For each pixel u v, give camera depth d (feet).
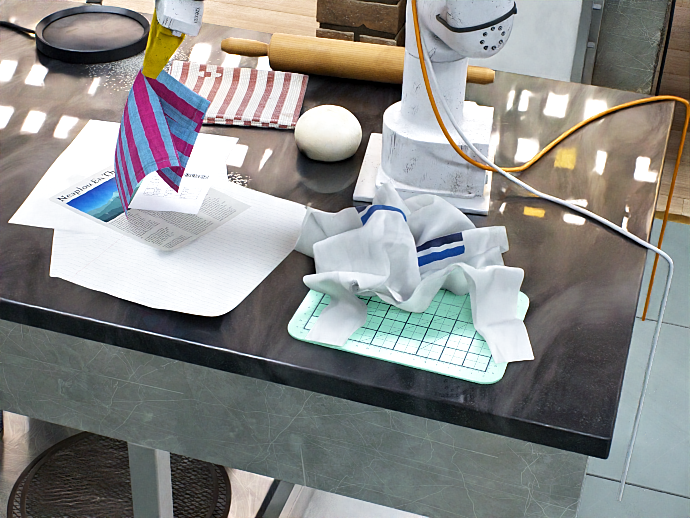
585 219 5.038
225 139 5.493
